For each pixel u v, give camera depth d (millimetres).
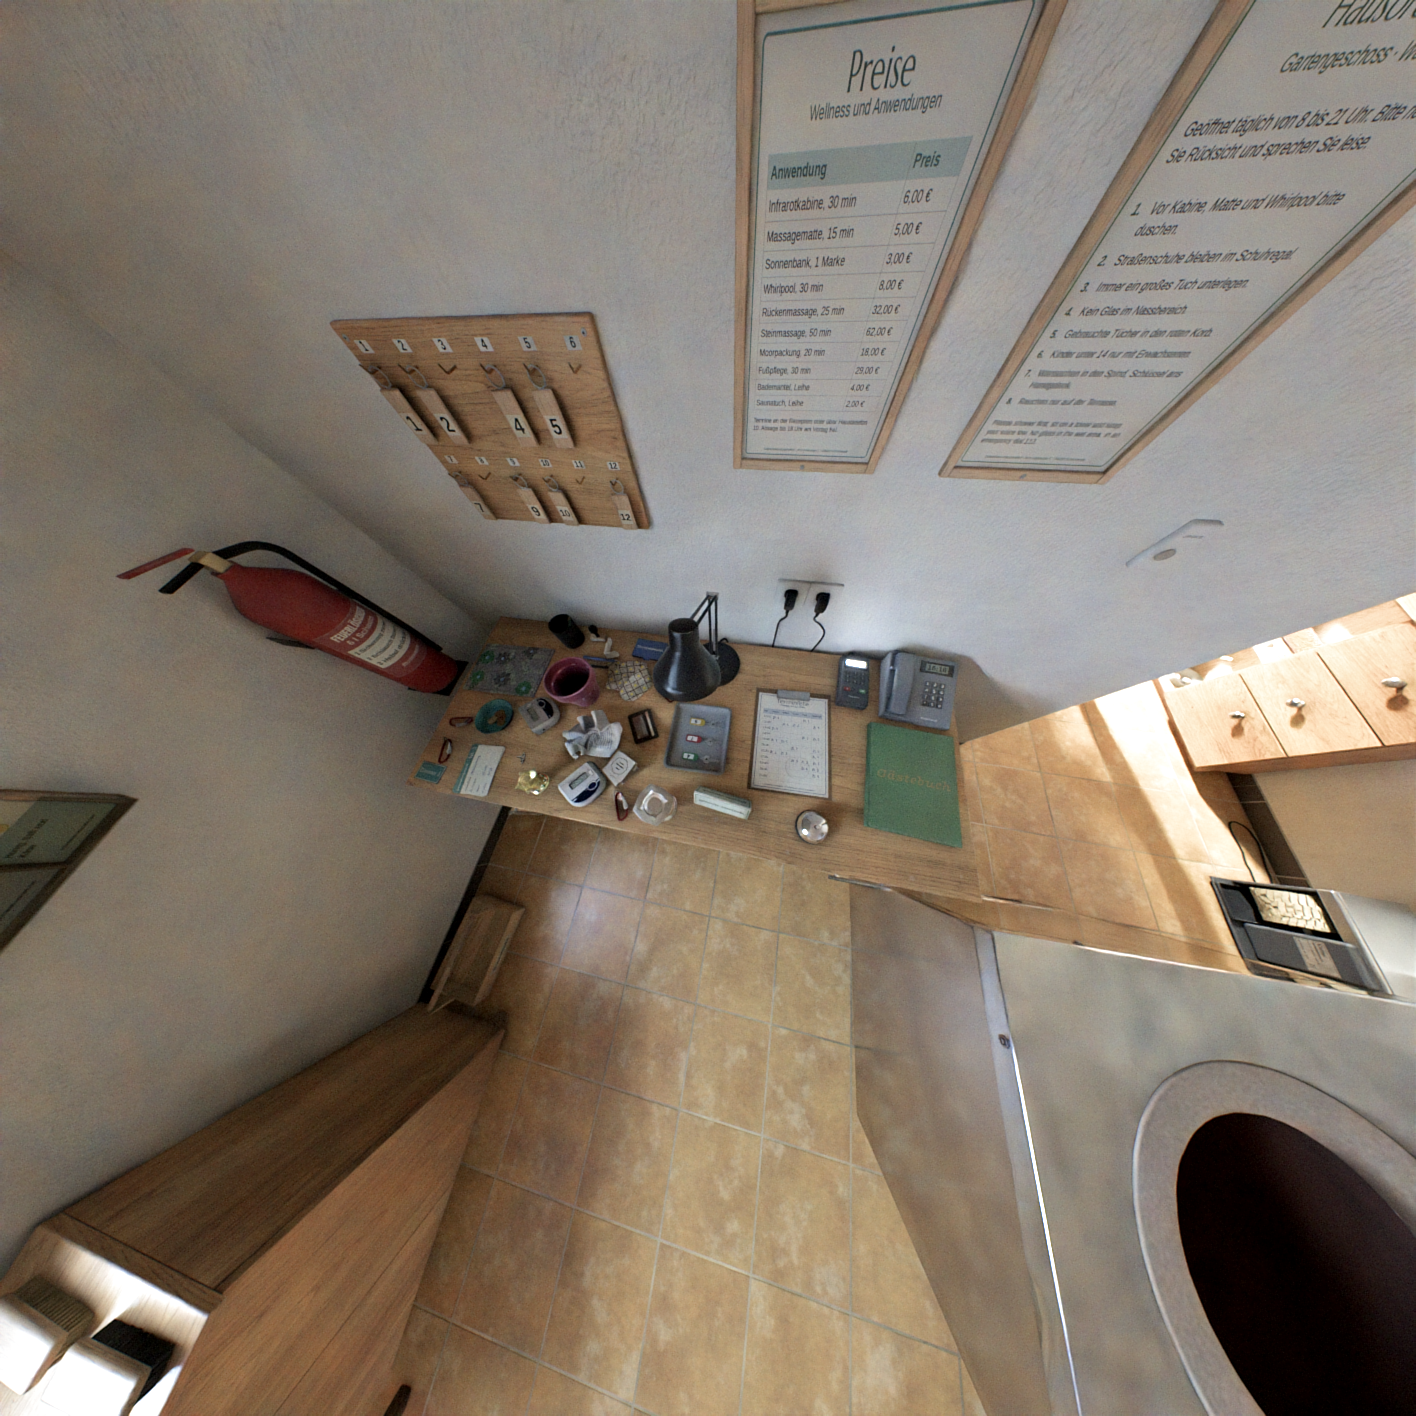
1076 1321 397
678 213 304
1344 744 1044
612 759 789
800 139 260
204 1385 499
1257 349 316
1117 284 295
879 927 975
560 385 441
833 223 292
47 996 523
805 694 882
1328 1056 478
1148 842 1325
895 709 807
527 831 1509
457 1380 889
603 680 963
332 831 869
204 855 660
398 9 243
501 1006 1236
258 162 320
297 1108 774
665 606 907
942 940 696
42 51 285
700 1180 1016
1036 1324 432
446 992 1201
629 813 792
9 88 306
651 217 309
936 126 245
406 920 1115
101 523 510
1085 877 1289
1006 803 1424
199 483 591
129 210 368
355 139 298
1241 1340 495
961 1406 824
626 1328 907
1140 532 494
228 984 720
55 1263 513
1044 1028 511
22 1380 445
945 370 370
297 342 461
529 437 499
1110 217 262
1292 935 1068
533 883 1413
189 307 445
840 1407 834
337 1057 920
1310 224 253
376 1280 774
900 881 694
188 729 619
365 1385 786
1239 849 1294
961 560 598
